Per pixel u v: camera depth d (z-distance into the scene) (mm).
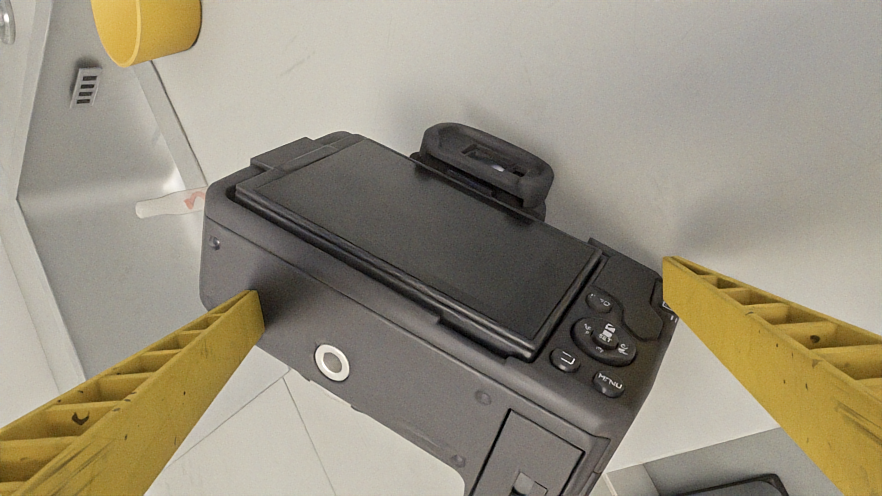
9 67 652
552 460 150
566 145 214
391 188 190
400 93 264
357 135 214
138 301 778
